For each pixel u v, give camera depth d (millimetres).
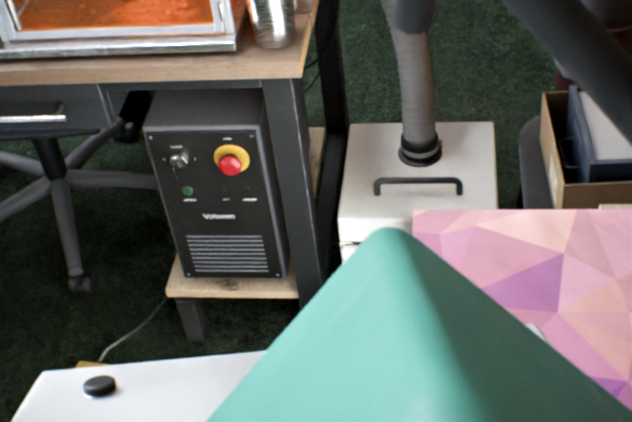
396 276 58
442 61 2598
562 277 698
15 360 1914
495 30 2703
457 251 728
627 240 720
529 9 62
